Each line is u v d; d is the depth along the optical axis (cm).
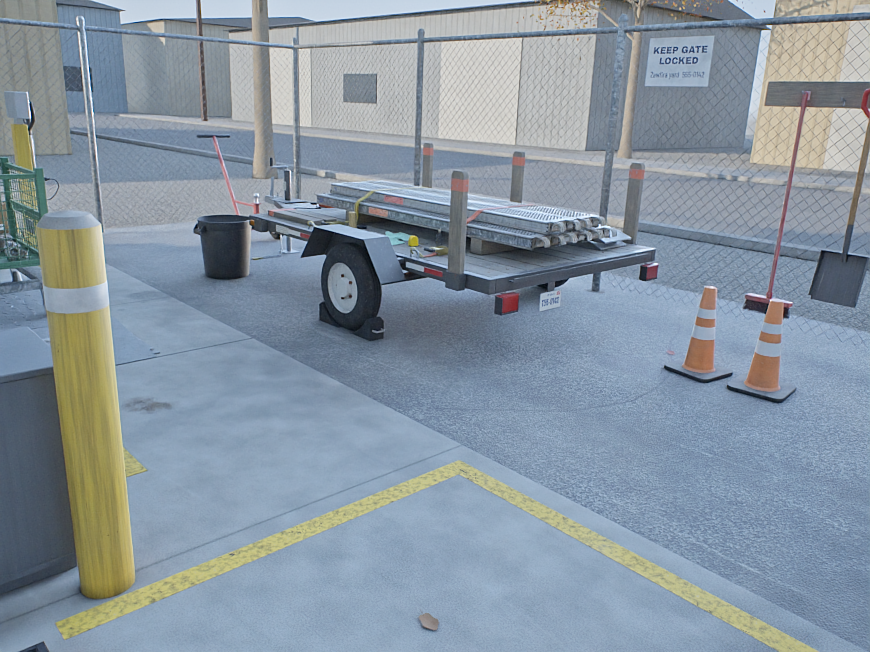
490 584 208.2
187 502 244.1
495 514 243.8
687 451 294.4
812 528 242.7
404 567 214.3
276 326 434.9
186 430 296.2
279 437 293.2
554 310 491.7
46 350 199.7
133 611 192.0
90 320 175.6
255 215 530.1
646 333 448.5
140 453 276.0
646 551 226.6
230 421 305.9
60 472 197.5
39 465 193.3
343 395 337.2
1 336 209.6
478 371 374.0
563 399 342.2
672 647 186.4
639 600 203.8
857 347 436.7
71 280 170.9
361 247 416.2
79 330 174.6
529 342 423.0
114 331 397.8
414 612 195.6
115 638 182.3
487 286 363.9
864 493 266.7
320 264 602.0
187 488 252.8
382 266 395.9
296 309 471.4
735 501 257.8
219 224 524.9
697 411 334.2
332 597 200.2
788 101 419.4
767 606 203.3
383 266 396.4
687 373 376.1
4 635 182.0
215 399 327.4
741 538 235.4
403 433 300.8
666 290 558.4
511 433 304.6
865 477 278.7
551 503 251.9
